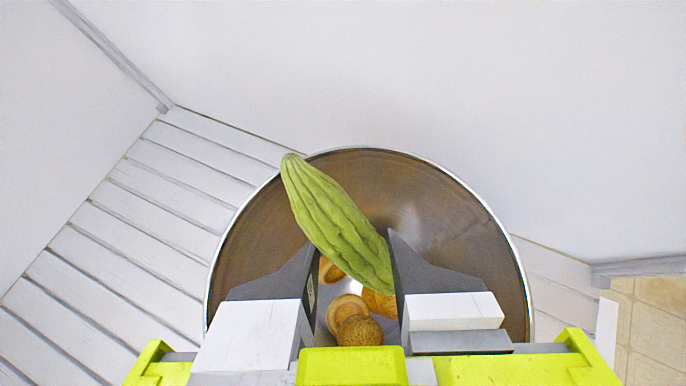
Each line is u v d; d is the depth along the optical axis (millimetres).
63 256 529
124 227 531
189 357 108
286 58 311
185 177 567
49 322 470
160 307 467
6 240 469
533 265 452
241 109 503
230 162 573
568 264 448
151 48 439
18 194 460
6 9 375
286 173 114
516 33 182
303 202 120
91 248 519
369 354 79
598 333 410
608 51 168
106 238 525
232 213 527
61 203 524
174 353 110
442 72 235
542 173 297
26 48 406
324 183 121
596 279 426
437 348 98
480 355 95
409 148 370
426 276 117
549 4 160
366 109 333
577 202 316
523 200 363
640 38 155
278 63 327
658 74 167
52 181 498
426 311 100
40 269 509
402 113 309
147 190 561
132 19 383
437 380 90
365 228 141
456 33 199
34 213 491
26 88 421
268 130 540
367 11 214
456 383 89
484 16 181
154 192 558
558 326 415
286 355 91
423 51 225
